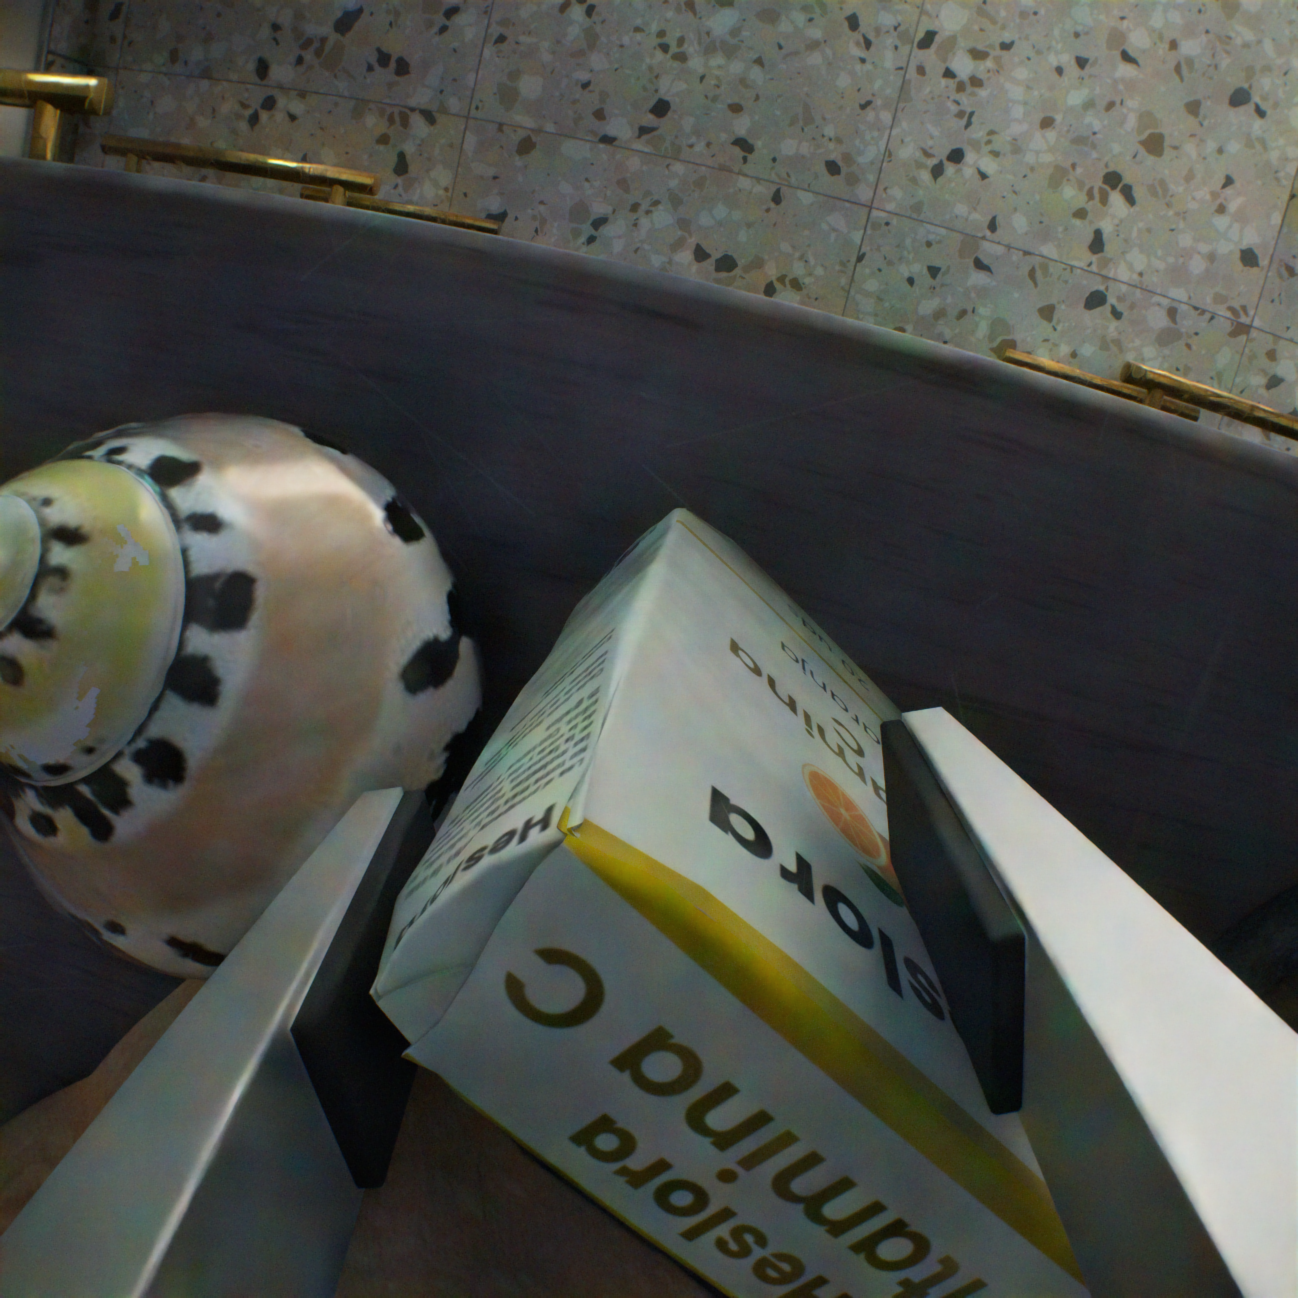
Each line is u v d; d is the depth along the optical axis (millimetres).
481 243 142
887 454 146
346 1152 60
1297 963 140
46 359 154
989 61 850
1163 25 818
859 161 894
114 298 150
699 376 145
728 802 73
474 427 151
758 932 60
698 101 891
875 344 141
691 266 941
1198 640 149
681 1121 62
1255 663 149
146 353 152
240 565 109
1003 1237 63
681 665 86
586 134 911
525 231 946
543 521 154
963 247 908
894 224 909
